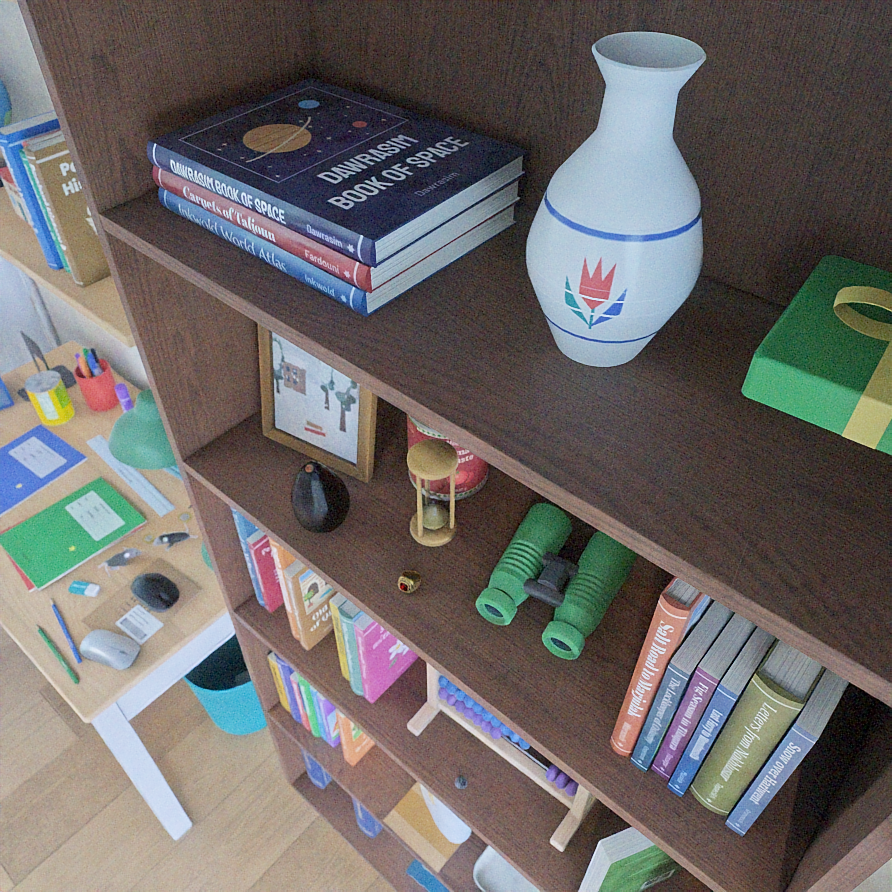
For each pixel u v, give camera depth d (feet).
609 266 1.663
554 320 1.866
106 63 2.301
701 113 2.009
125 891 5.449
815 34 1.742
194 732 6.269
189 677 5.975
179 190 2.357
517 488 3.196
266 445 3.371
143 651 4.508
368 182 2.145
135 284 2.730
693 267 1.727
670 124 1.586
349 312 2.113
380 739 3.617
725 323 2.082
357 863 5.581
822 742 2.439
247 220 2.205
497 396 1.869
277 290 2.188
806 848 2.236
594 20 2.065
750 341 2.026
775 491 1.654
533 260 1.790
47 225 4.078
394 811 4.476
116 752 4.637
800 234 2.007
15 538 5.058
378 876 5.524
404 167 2.211
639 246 1.636
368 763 4.687
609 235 1.633
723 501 1.633
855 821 1.798
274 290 2.188
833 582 1.488
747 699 1.909
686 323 2.082
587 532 3.034
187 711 6.395
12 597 4.769
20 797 5.902
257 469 3.269
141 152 2.516
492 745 3.507
